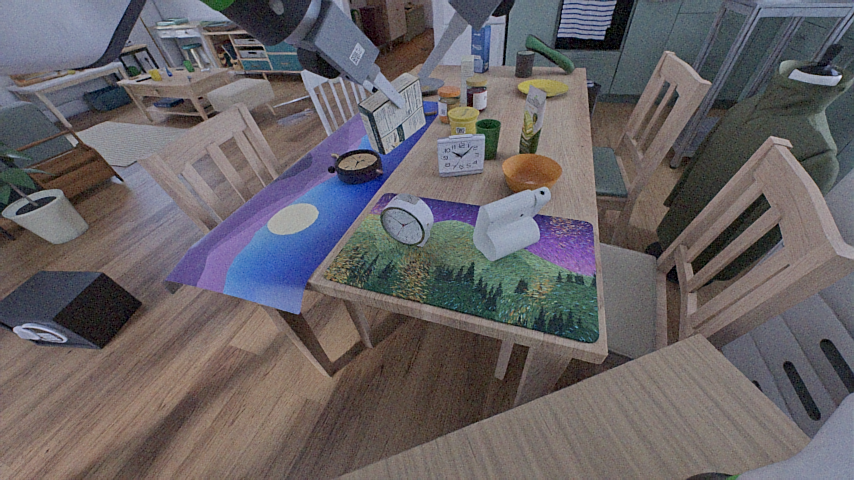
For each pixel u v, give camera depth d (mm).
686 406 452
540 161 760
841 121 1664
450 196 756
